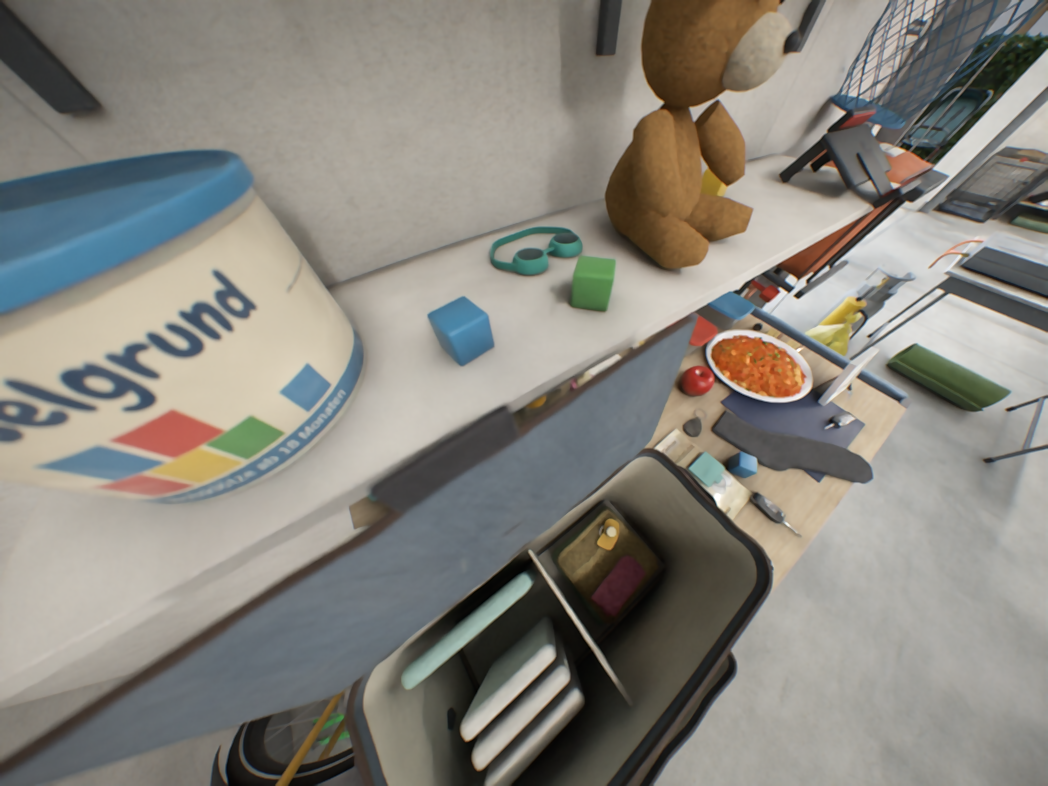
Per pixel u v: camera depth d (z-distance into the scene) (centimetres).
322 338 16.1
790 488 48.4
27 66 12.2
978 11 52.6
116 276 7.9
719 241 31.7
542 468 15.8
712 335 64.3
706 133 25.4
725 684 23.3
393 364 21.2
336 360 17.3
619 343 22.2
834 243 57.5
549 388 20.9
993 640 87.9
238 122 17.9
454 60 21.7
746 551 24.3
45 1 12.0
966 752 73.6
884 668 85.8
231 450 13.2
